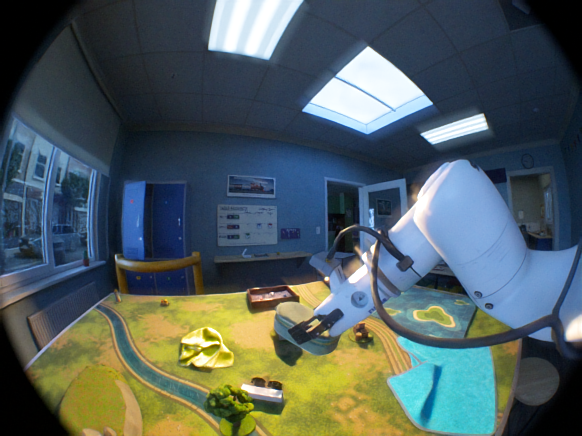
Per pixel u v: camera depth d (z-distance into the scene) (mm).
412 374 285
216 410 150
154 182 1501
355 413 215
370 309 178
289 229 2692
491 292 75
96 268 1024
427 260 157
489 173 2169
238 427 172
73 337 162
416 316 587
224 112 1896
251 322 645
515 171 1610
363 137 2665
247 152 2445
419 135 2310
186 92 1365
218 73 1215
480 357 228
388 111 2092
